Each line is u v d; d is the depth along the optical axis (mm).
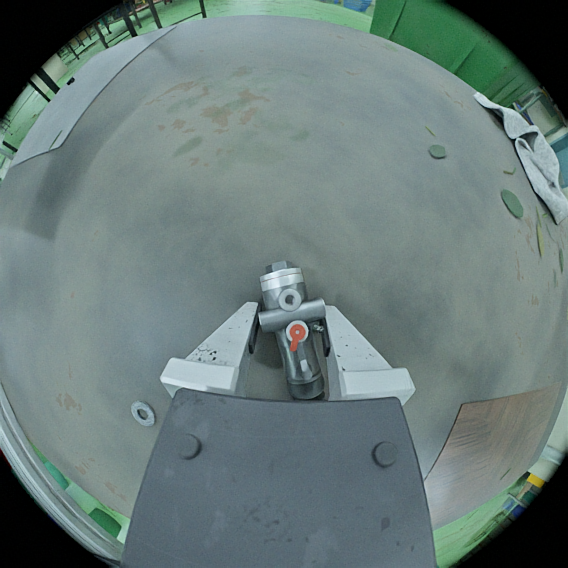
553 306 143
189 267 123
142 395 115
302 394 100
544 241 149
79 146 125
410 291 129
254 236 126
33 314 111
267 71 139
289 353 104
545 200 145
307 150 132
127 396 114
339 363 73
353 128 136
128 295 120
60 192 121
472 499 115
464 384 127
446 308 130
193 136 130
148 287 121
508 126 152
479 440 123
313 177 131
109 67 134
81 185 122
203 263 124
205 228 125
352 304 126
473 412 124
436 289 130
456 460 120
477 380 128
